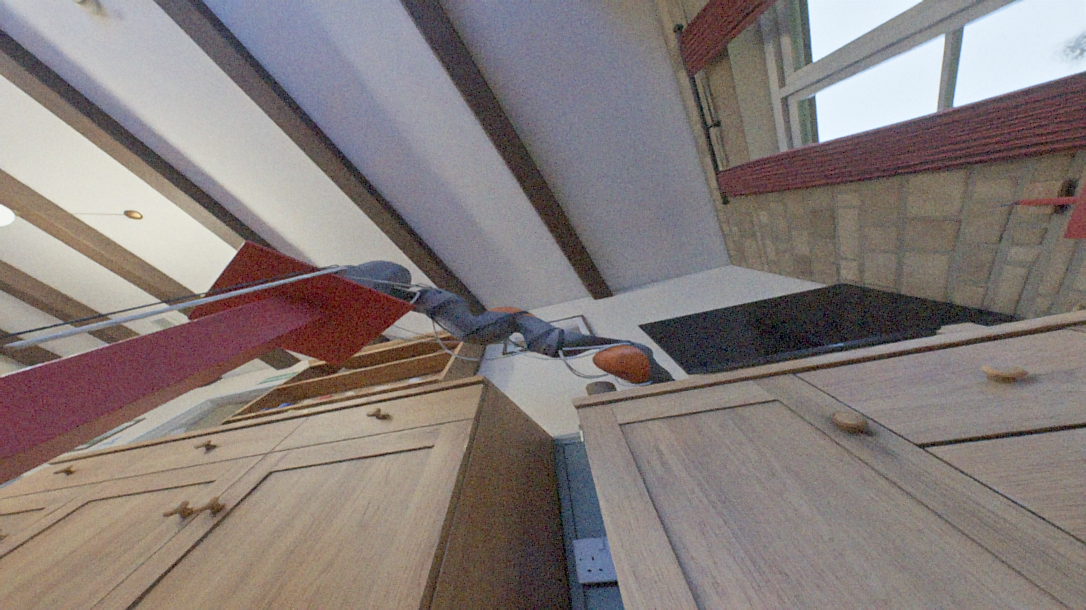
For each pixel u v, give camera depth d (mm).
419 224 2130
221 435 908
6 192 1872
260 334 474
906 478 358
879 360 551
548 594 524
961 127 737
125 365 338
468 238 2193
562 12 1494
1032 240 812
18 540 655
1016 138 681
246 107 1724
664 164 1903
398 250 2248
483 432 646
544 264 2318
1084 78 590
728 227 2049
